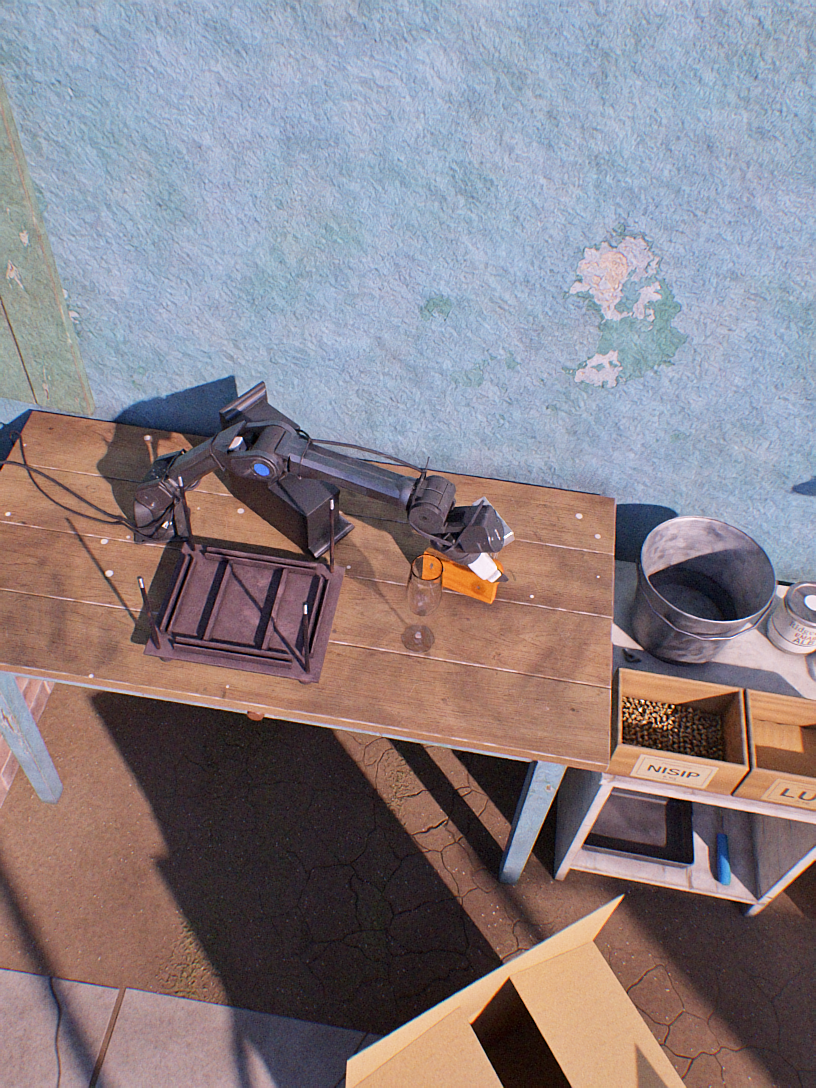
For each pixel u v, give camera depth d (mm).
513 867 2121
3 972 2067
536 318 1668
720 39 1284
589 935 1579
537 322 1674
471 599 1790
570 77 1349
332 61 1387
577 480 1962
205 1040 2000
